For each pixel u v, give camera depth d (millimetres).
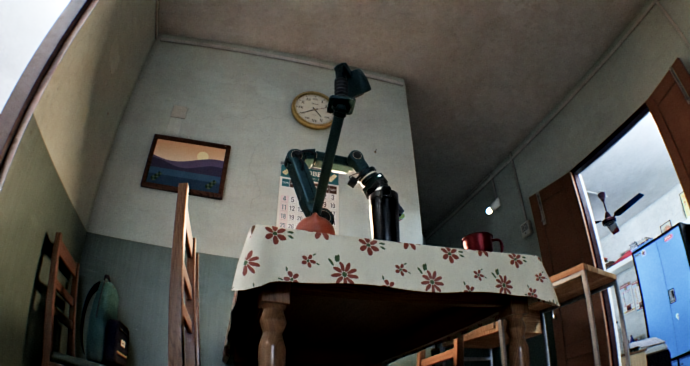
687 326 3423
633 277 5111
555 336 2725
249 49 2805
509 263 1009
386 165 2653
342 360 1848
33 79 1073
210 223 2096
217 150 2307
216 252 2029
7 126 962
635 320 4867
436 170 4208
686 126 1900
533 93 3236
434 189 4518
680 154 1967
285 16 2617
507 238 3799
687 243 3757
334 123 1039
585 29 2608
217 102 2491
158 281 1851
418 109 3437
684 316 3512
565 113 3218
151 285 1828
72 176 1546
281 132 2528
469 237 1113
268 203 2263
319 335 1656
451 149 3910
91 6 1360
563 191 3053
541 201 3227
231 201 2197
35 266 1197
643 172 4269
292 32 2738
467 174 4277
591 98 2914
